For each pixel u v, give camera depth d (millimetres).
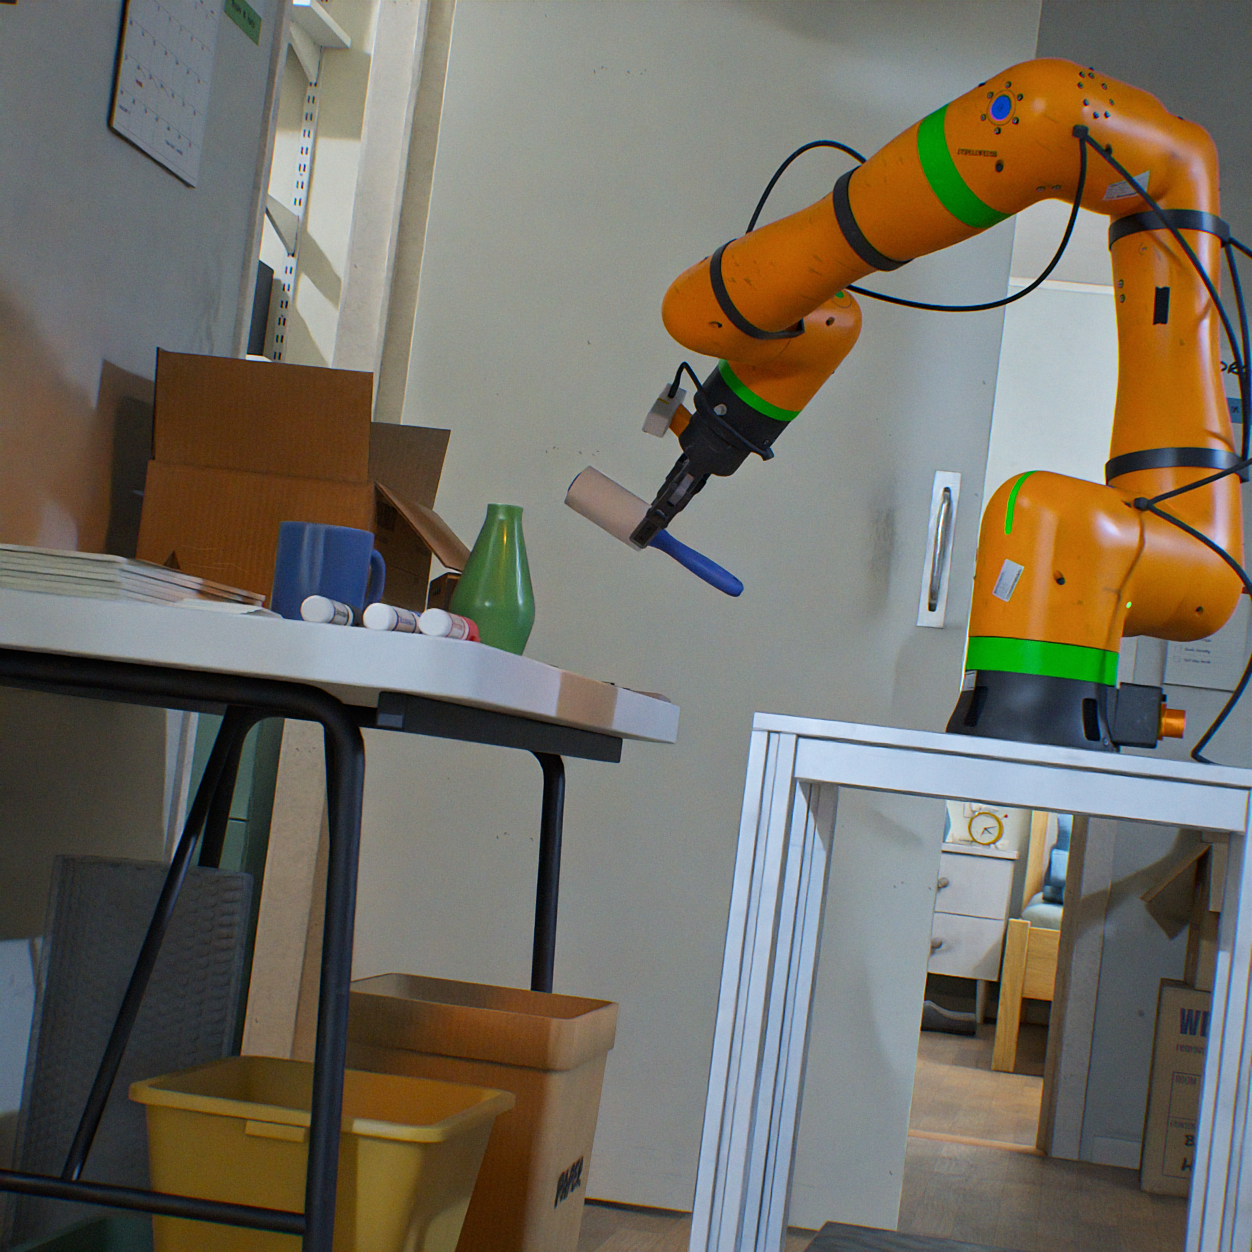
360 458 3107
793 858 2832
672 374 4442
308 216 5317
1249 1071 2387
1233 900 2757
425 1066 2930
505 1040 2913
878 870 4353
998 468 9798
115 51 3102
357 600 2494
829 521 4398
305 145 5315
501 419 4470
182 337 3429
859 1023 4341
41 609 2262
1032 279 9805
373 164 4583
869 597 4383
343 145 5316
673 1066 4370
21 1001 3152
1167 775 2410
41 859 3163
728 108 4460
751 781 2469
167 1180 2410
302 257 5313
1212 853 5383
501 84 4506
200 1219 2347
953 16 4427
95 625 2254
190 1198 2350
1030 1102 6850
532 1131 2910
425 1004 2928
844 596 4387
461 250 4496
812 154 4439
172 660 2242
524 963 4408
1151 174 2743
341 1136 2380
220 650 2237
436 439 3496
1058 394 9785
